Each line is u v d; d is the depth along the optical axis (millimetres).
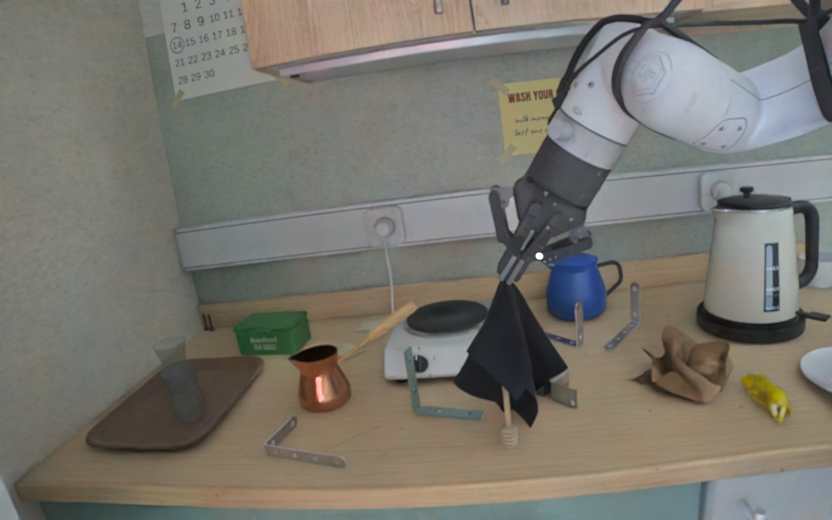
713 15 722
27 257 705
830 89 326
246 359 931
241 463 632
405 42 737
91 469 642
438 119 1039
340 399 743
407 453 616
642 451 546
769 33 923
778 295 717
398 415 708
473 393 634
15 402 655
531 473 545
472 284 1090
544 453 576
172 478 609
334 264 1141
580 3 685
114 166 929
